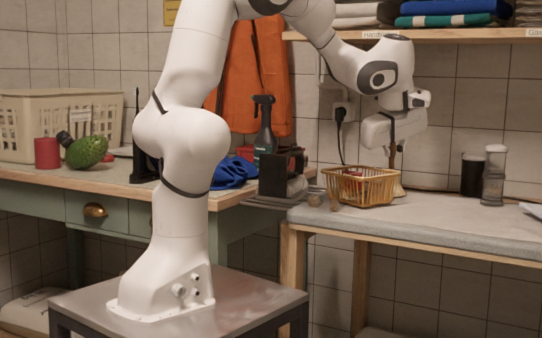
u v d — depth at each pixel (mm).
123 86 2412
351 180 1448
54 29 2497
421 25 1509
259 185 1536
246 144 2166
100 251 2624
